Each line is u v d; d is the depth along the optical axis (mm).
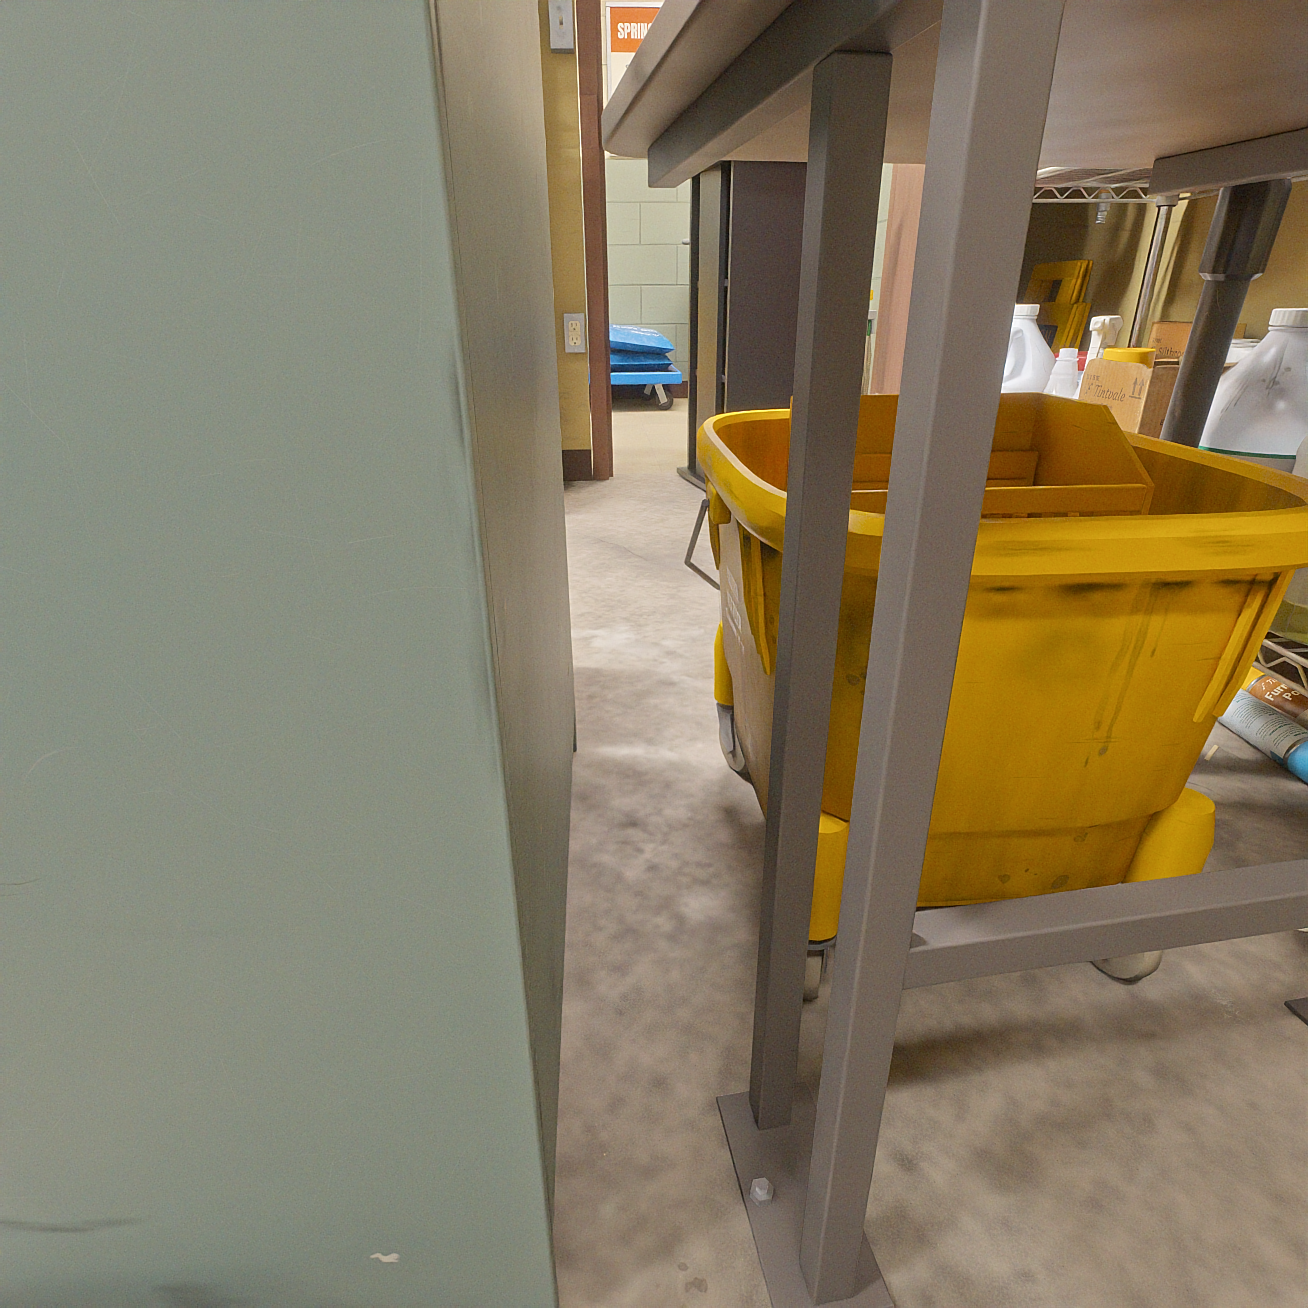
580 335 2393
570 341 2396
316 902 326
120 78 211
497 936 340
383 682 288
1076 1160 550
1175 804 608
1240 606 503
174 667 280
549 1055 465
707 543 1938
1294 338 833
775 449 908
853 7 290
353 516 263
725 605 798
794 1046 536
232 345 239
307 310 237
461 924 336
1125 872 648
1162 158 751
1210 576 485
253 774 299
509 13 442
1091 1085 603
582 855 855
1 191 220
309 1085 368
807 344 359
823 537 390
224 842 311
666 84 481
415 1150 391
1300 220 1292
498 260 348
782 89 369
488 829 317
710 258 2230
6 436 245
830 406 364
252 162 221
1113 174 1345
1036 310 1348
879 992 367
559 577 761
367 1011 352
